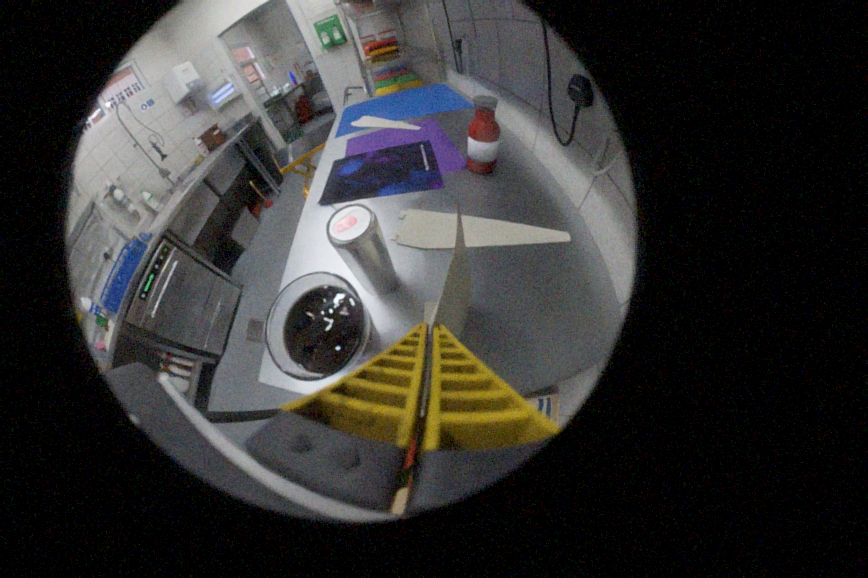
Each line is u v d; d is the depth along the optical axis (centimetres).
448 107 59.0
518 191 30.4
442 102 63.0
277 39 311.5
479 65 45.4
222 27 119.7
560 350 14.5
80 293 55.6
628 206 10.5
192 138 168.2
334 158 60.2
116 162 93.8
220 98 183.1
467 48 43.7
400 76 121.8
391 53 81.9
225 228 191.1
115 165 93.2
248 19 239.8
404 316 25.7
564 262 20.2
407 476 37.0
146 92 108.8
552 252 21.9
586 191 20.4
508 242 25.7
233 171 176.9
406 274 29.4
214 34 124.0
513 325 19.4
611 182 13.7
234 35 215.7
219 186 159.5
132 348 89.1
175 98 140.9
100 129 70.5
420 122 57.5
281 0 223.3
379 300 28.4
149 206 129.0
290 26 289.3
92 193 73.4
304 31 136.3
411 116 62.1
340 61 161.6
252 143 243.5
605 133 11.3
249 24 245.6
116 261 91.5
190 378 100.6
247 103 197.7
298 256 39.6
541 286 20.3
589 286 16.3
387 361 5.7
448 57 67.4
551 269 20.8
